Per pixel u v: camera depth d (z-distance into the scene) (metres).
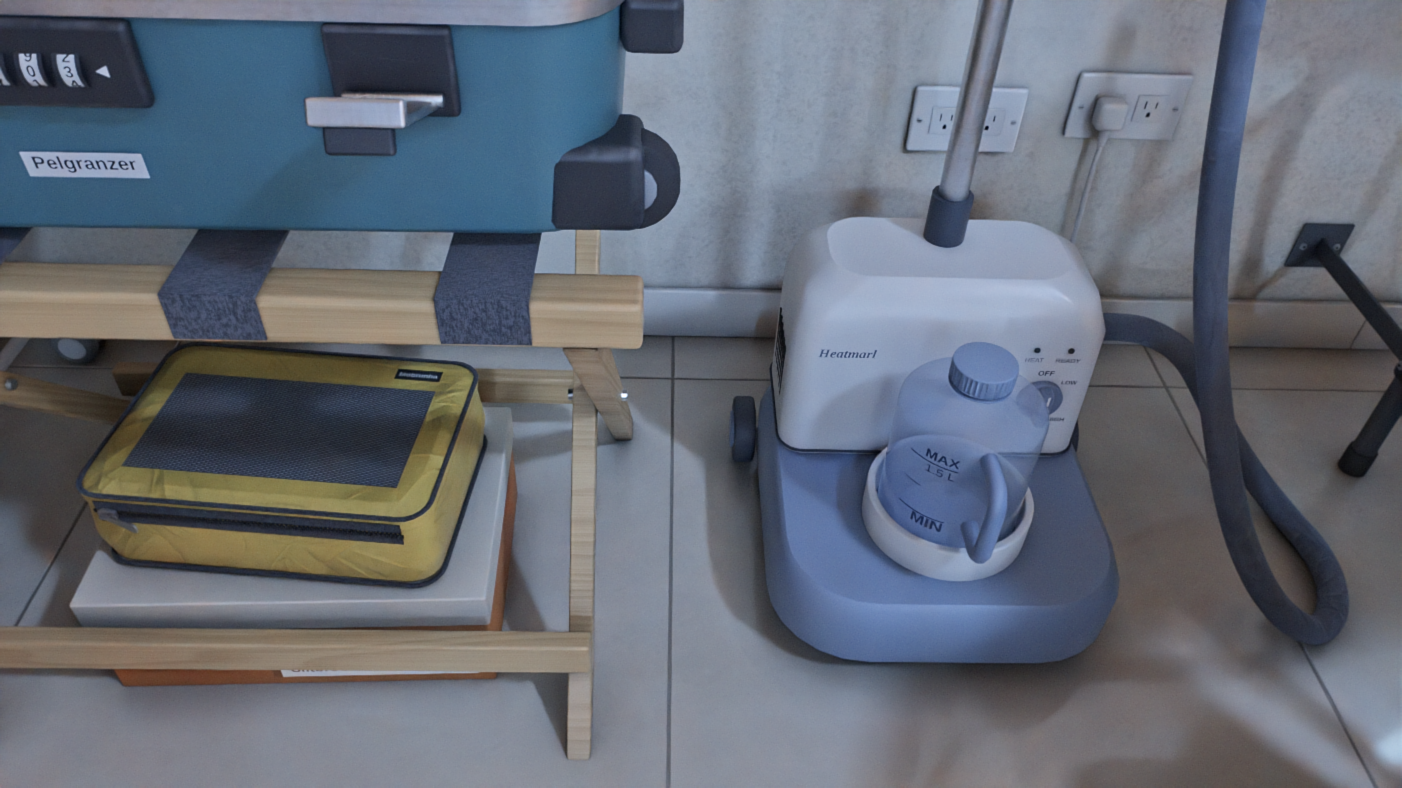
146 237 1.211
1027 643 0.902
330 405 0.880
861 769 0.877
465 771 0.863
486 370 1.084
